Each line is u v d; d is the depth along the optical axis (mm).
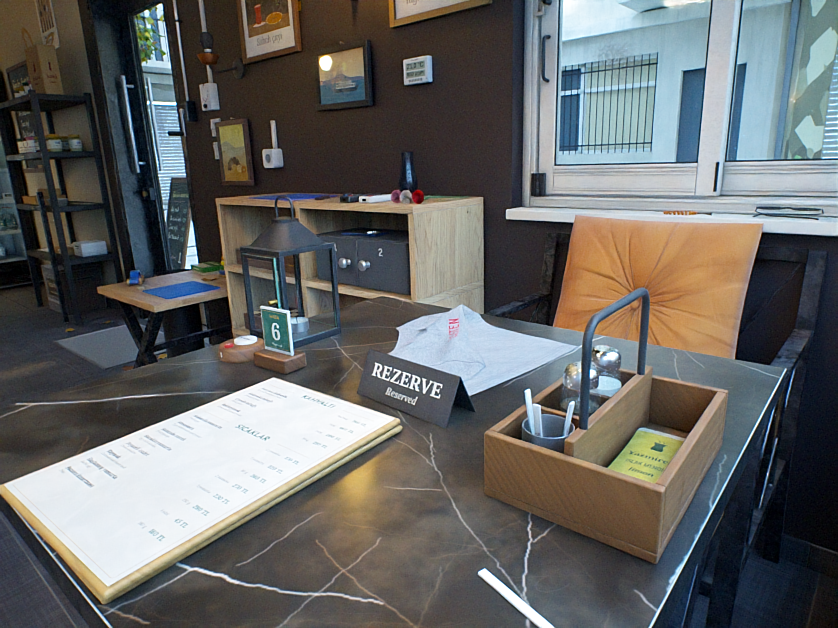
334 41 2081
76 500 473
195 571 405
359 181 2155
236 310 2344
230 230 2270
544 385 710
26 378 2847
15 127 4869
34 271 4271
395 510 468
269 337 806
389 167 2035
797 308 1285
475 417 629
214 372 794
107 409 684
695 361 772
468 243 1757
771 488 1156
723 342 1210
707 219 1338
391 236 1781
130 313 2526
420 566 403
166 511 453
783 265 1285
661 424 578
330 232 1936
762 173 1364
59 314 4096
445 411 609
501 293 1826
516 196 1744
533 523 445
